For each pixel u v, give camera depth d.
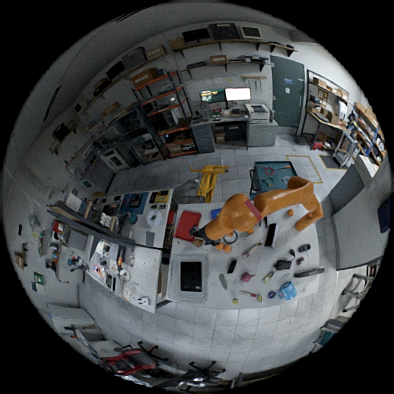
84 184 2.430
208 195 1.990
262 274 0.684
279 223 0.833
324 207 1.317
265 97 1.735
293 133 2.280
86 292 1.531
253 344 0.620
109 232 0.833
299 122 1.941
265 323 0.809
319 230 1.201
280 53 0.658
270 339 0.579
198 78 1.633
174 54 1.131
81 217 0.592
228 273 0.762
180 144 2.648
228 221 0.359
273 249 0.752
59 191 1.765
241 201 0.296
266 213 0.292
